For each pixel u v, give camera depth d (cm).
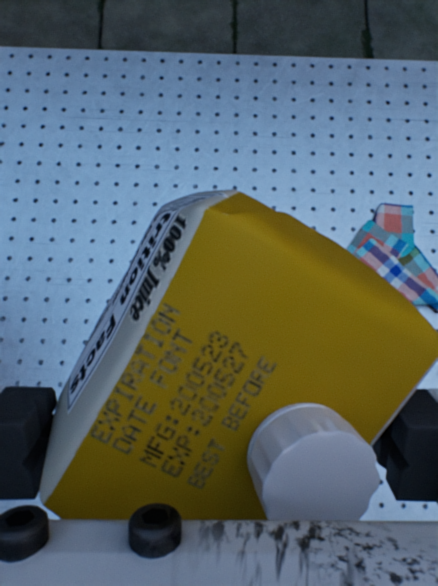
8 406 9.4
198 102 61.9
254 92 62.3
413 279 56.7
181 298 8.0
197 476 8.6
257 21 158.5
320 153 60.9
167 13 158.5
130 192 59.6
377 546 5.2
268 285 8.0
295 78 62.7
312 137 62.3
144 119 61.4
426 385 56.1
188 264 7.9
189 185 59.9
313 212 59.5
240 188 59.9
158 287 8.1
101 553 5.1
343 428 7.8
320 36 157.9
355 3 160.3
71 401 9.5
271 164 60.6
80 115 61.3
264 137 61.2
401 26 159.0
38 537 5.1
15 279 57.5
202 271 7.9
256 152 61.4
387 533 5.5
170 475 8.6
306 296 8.1
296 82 62.6
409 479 9.3
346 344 8.4
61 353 56.1
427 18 159.7
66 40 156.2
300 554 5.1
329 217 59.5
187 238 7.8
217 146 60.9
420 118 62.0
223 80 62.5
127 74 62.4
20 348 56.1
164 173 60.1
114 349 8.7
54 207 59.1
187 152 60.7
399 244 57.5
